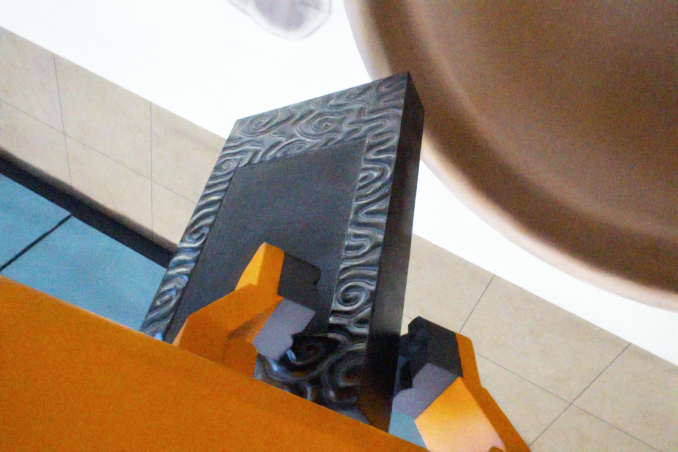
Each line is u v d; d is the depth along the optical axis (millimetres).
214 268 176
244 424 87
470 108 262
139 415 80
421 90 247
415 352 143
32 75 1790
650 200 261
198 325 107
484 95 264
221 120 473
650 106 276
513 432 130
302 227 172
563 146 270
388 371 142
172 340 161
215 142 1603
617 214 261
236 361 105
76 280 1770
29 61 1759
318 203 177
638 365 1396
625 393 1463
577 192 265
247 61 428
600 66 280
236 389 91
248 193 196
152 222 1951
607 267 245
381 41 231
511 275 432
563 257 248
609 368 1440
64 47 507
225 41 426
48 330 82
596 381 1483
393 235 161
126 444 76
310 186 184
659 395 1419
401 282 161
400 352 150
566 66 278
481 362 1630
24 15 506
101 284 1778
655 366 1375
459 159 250
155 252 1985
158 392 84
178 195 1807
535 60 274
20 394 74
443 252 1465
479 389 137
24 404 73
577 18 279
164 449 78
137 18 451
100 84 1676
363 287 145
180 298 171
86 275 1789
